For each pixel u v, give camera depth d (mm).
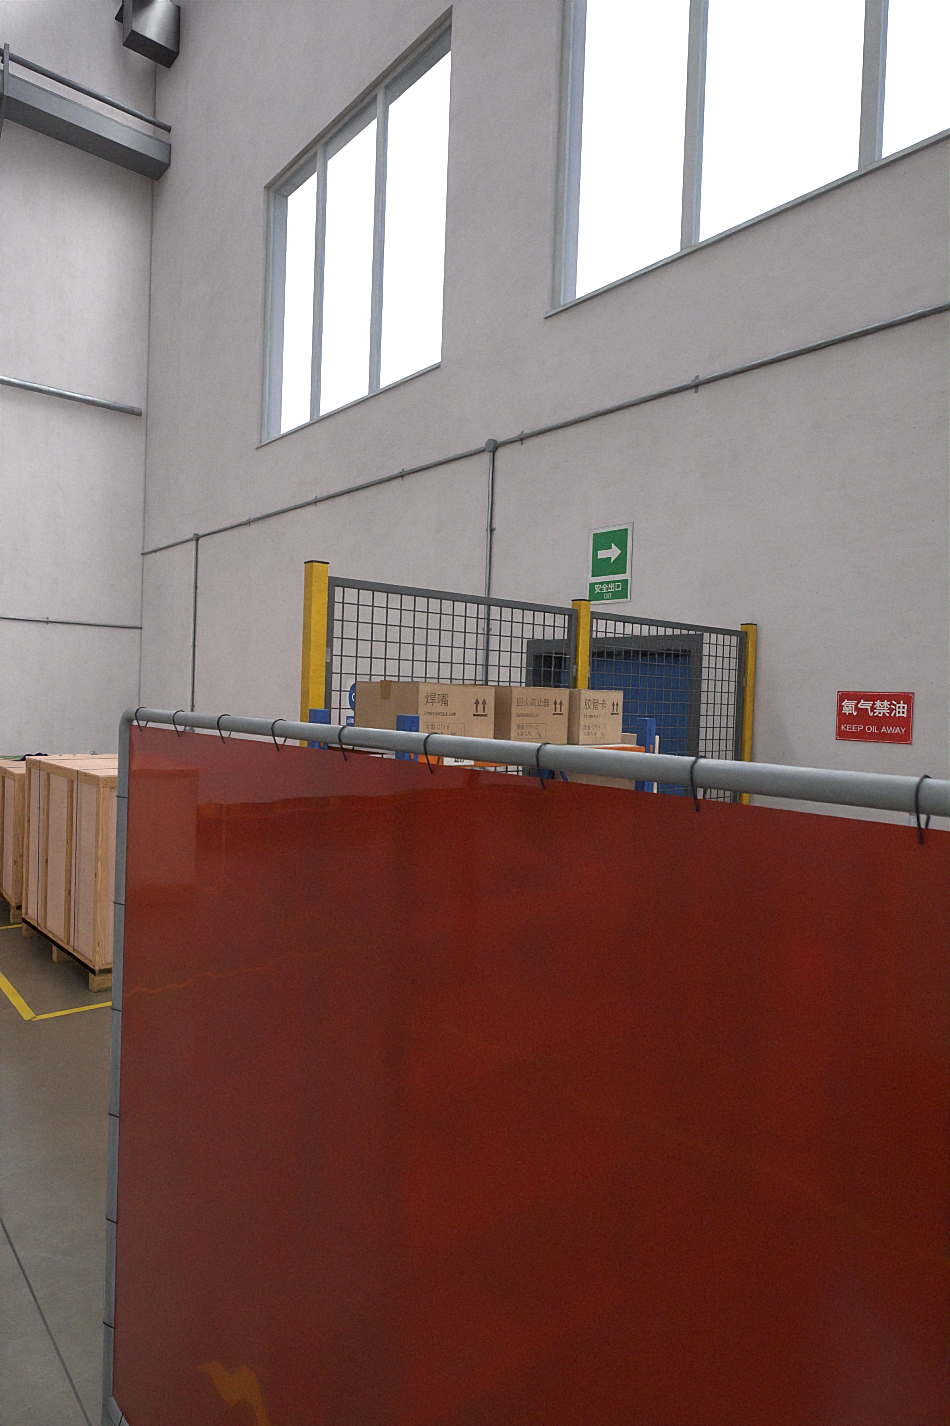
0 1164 3247
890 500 3306
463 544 5325
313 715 2253
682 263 4075
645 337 4241
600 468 4458
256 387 7611
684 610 4039
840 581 3455
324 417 6644
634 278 4292
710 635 3558
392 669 5907
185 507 8862
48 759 5968
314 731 1272
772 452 3697
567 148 4756
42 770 5851
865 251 3394
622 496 4341
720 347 3906
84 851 5287
